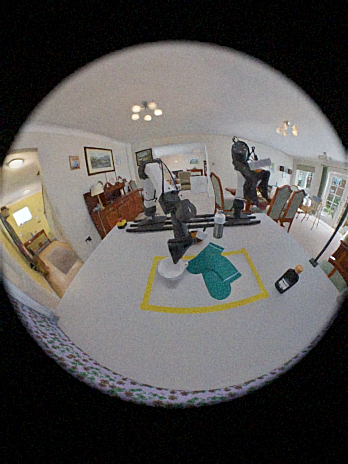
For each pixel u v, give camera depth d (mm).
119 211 1848
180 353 111
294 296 129
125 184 2762
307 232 1047
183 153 6218
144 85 353
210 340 137
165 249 513
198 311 231
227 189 1555
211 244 499
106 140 1494
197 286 316
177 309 246
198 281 335
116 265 426
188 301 269
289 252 304
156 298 286
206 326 180
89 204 1385
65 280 826
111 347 97
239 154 226
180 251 370
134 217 2475
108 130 1164
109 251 522
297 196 737
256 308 178
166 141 2607
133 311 234
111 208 1587
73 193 1010
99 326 150
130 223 826
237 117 1042
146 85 360
